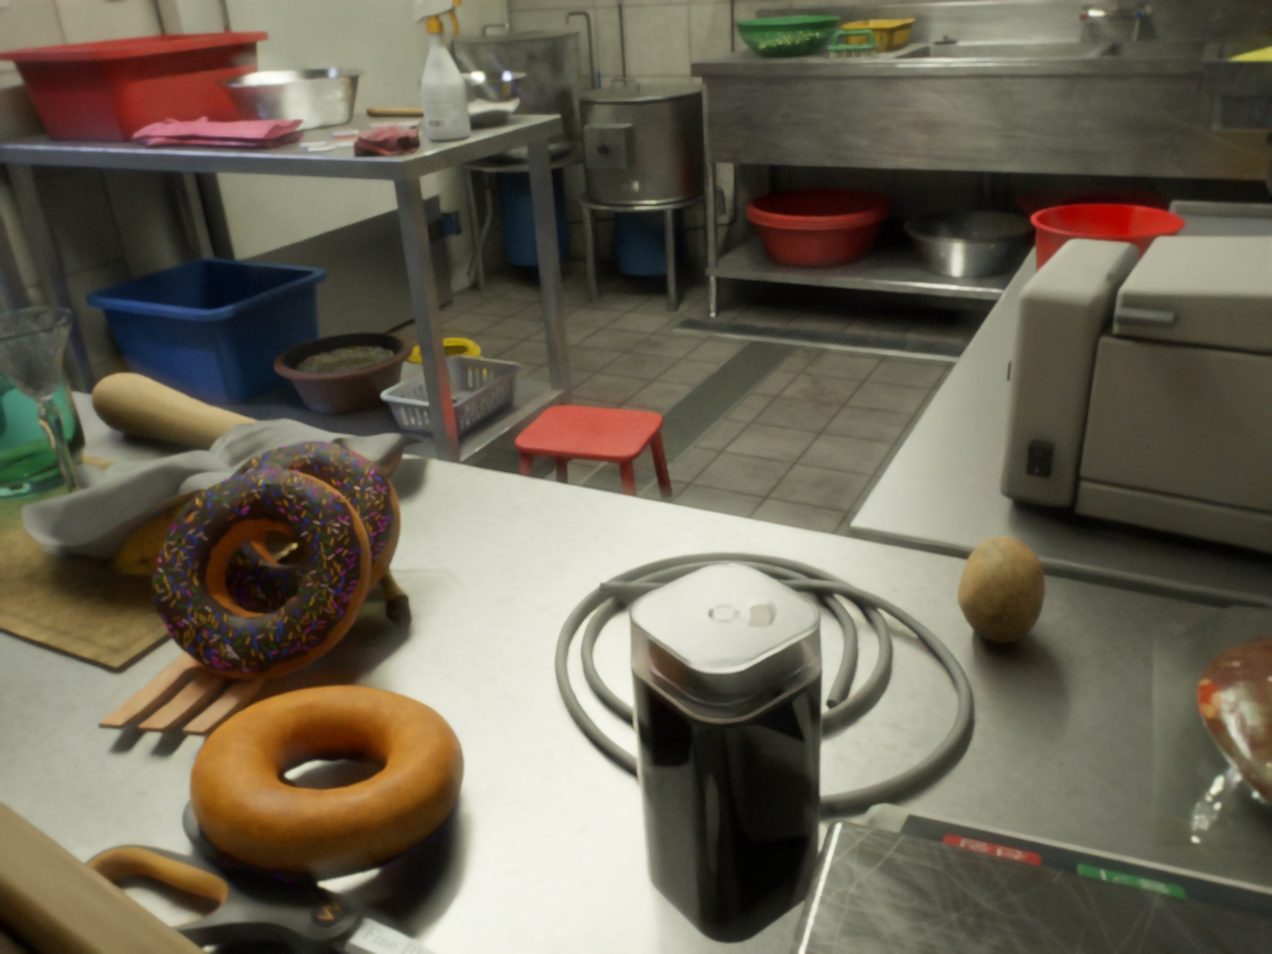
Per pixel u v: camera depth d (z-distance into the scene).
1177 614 0.526
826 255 3.552
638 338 3.585
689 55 3.976
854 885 0.248
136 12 2.807
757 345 3.452
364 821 0.375
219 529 0.511
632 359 3.400
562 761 0.454
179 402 0.769
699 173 3.742
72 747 0.481
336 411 2.567
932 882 0.248
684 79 4.024
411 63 3.653
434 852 0.412
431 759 0.406
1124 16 3.206
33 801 0.450
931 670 0.497
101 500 0.625
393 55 3.568
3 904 0.238
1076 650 0.504
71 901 0.237
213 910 0.392
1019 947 0.231
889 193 3.847
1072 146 2.973
